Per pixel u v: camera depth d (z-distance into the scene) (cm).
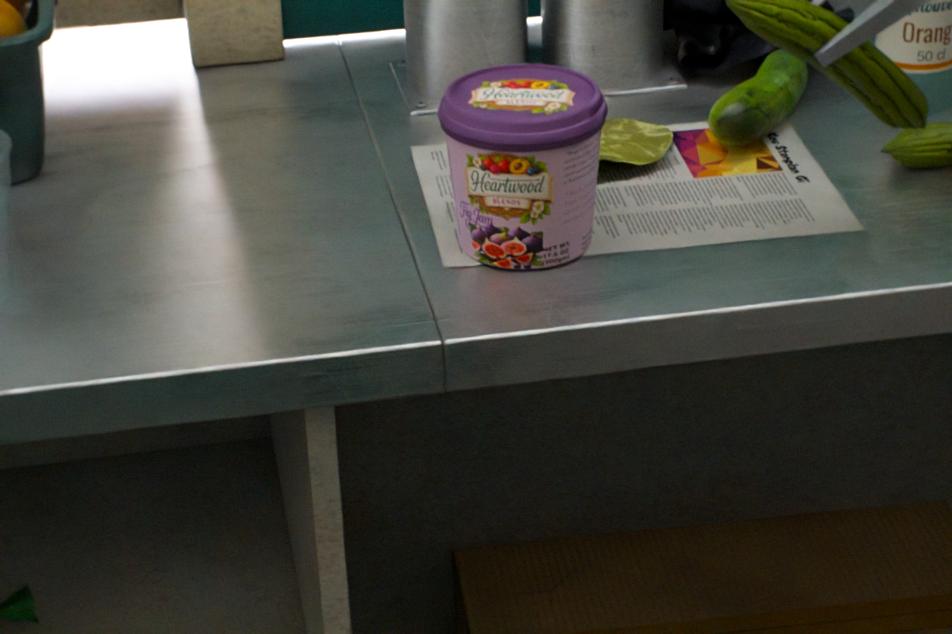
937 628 185.0
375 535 207.0
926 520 200.2
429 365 130.6
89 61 175.5
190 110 165.1
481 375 131.7
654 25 164.9
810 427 210.4
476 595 191.6
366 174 153.0
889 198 146.6
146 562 180.9
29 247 143.8
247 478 192.5
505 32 162.0
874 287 134.7
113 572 179.7
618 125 154.5
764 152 154.2
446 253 140.8
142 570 179.8
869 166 151.6
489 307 133.8
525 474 206.7
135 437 196.3
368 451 202.0
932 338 207.7
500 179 134.5
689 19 169.6
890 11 127.5
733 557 195.7
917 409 211.7
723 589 191.2
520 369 132.0
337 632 144.6
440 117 136.2
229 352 129.6
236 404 129.4
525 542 198.9
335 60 173.9
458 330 131.2
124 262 141.3
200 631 171.8
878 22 127.8
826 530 199.2
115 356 129.5
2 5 148.7
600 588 191.9
